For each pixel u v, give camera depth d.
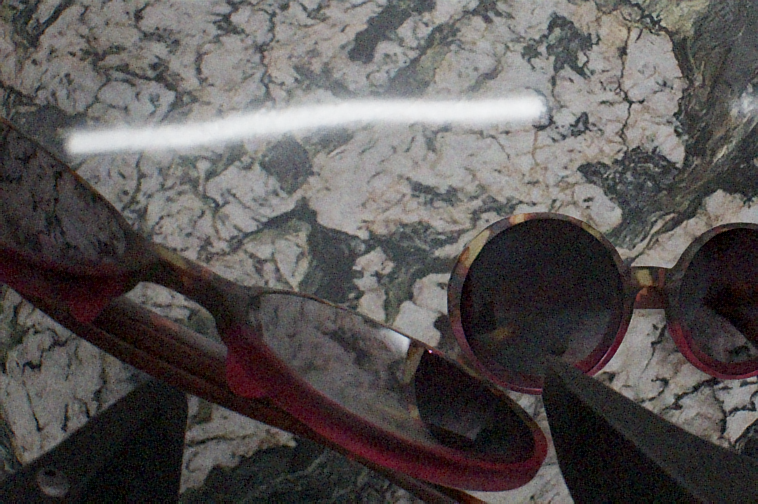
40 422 0.138
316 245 0.195
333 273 0.196
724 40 0.286
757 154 0.284
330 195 0.200
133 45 0.174
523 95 0.237
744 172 0.279
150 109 0.175
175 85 0.180
